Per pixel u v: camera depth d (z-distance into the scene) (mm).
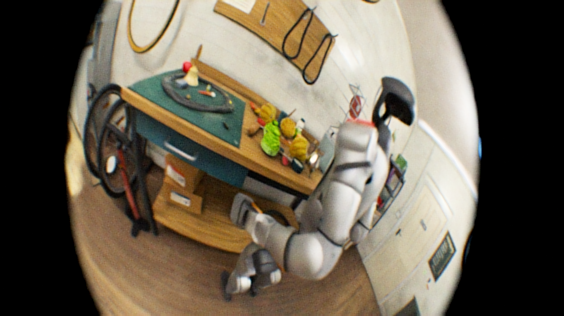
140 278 291
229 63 709
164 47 496
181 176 587
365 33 651
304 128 1045
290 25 629
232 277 544
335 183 177
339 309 925
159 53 498
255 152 403
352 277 1424
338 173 177
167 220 563
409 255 933
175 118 260
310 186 485
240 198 381
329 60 787
